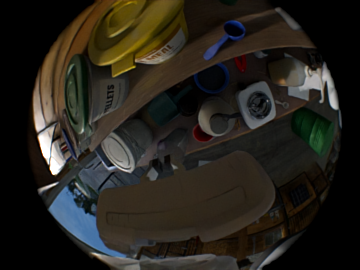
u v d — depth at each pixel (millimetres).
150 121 653
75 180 24546
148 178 108
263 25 73
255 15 62
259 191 51
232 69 416
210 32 127
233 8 72
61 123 233
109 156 529
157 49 103
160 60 152
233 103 492
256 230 1109
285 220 713
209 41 139
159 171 134
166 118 609
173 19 58
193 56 161
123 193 85
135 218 60
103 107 158
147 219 60
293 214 628
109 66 140
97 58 71
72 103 111
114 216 60
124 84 193
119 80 173
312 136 526
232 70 418
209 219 50
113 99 177
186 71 178
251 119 452
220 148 1633
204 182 80
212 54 143
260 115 437
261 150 1464
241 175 73
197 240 1576
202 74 463
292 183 1389
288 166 1422
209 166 93
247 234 1160
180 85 516
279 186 1732
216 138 602
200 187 77
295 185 1246
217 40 134
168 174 2210
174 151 715
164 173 2227
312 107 730
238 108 496
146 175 114
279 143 1309
